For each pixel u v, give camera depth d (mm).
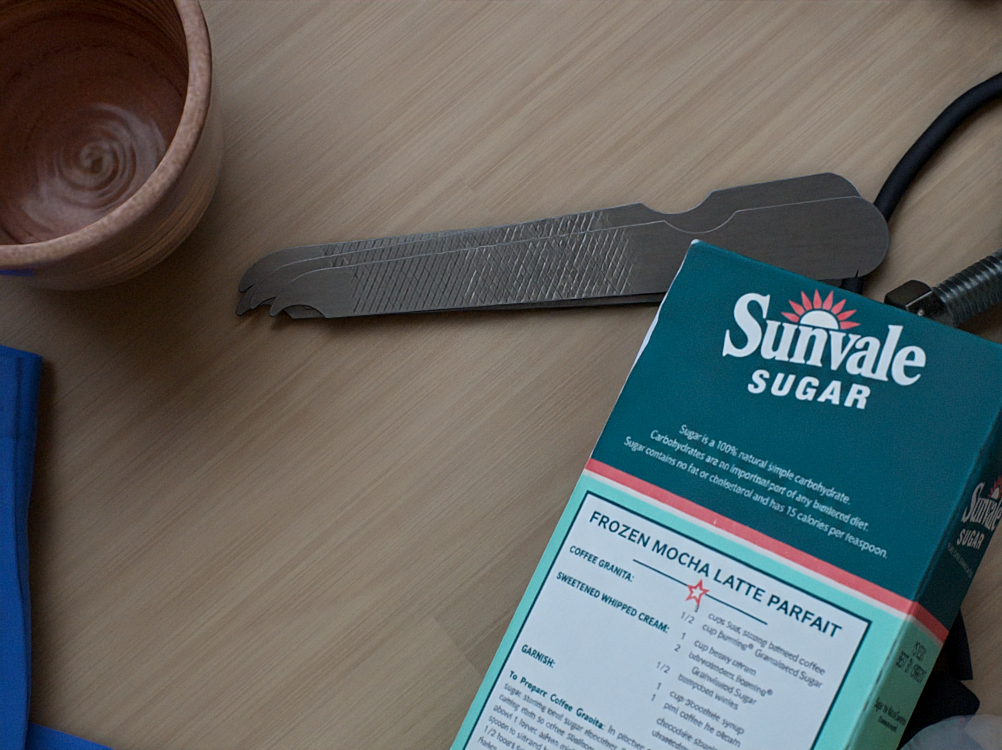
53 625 417
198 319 428
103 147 425
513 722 376
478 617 421
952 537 349
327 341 428
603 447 391
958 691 411
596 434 427
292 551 421
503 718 378
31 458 413
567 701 371
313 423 426
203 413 425
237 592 420
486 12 441
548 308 431
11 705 402
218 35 438
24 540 407
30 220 420
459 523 424
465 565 422
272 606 419
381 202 433
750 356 382
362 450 425
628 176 436
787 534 362
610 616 374
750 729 350
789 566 359
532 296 426
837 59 442
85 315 427
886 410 362
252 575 420
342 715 417
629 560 376
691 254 397
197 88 348
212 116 356
